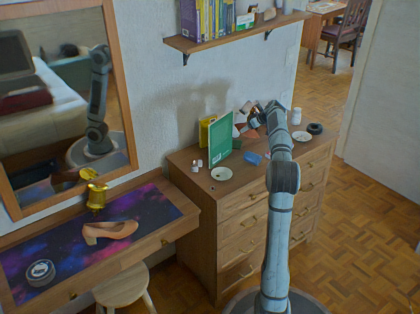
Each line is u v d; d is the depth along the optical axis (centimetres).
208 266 211.3
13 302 147.2
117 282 191.5
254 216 200.6
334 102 438.2
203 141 205.5
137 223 175.1
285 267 141.2
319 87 472.0
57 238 172.1
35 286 151.8
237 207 188.3
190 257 229.7
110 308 185.5
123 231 170.3
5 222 166.6
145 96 179.6
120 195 194.9
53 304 155.1
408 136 283.4
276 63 226.5
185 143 210.7
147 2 158.9
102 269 163.0
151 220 179.2
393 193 308.0
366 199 302.6
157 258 243.7
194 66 189.3
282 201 131.8
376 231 275.2
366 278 243.4
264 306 148.3
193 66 188.9
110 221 179.6
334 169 335.1
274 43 217.3
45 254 164.9
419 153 281.1
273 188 130.2
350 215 288.4
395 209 293.2
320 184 232.0
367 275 245.2
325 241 267.9
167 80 183.1
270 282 141.8
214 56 194.3
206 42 164.2
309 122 227.2
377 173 317.0
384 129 297.5
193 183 185.2
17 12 130.7
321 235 272.5
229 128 192.2
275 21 185.8
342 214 289.4
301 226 244.6
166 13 166.5
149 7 160.4
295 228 239.7
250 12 178.4
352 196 305.7
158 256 243.4
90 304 224.6
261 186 192.7
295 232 242.5
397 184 305.1
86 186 180.2
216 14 162.5
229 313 176.6
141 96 178.2
